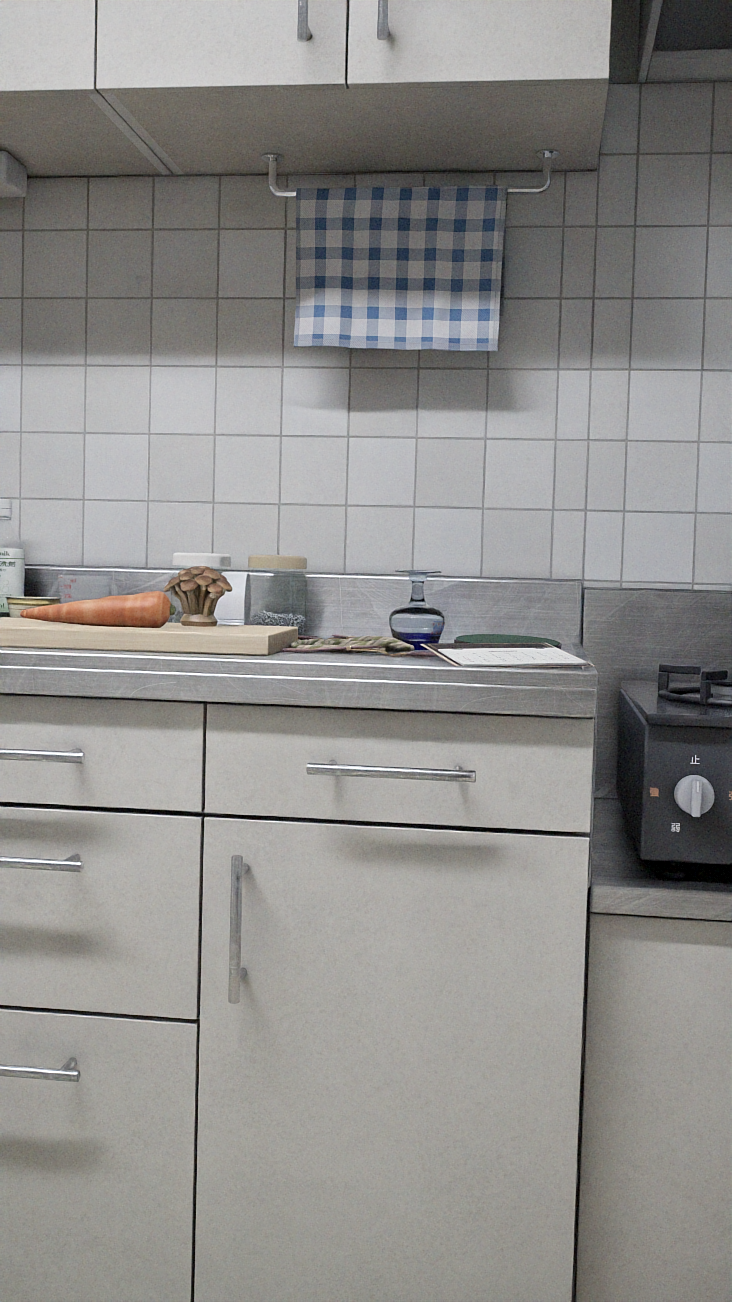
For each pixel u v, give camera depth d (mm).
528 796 1368
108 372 2028
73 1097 1453
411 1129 1404
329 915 1403
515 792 1370
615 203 1914
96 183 2014
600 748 1944
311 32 1605
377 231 1867
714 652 1915
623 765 1730
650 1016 1416
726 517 1918
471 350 1865
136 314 2017
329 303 1880
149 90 1644
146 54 1633
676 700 1539
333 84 1607
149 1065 1439
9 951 1453
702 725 1393
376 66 1597
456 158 1882
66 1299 1467
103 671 1404
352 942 1401
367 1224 1416
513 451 1953
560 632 1934
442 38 1585
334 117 1726
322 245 1880
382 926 1396
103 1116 1449
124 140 1843
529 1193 1391
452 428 1963
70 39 1645
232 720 1406
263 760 1404
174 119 1751
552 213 1927
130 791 1425
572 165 1899
